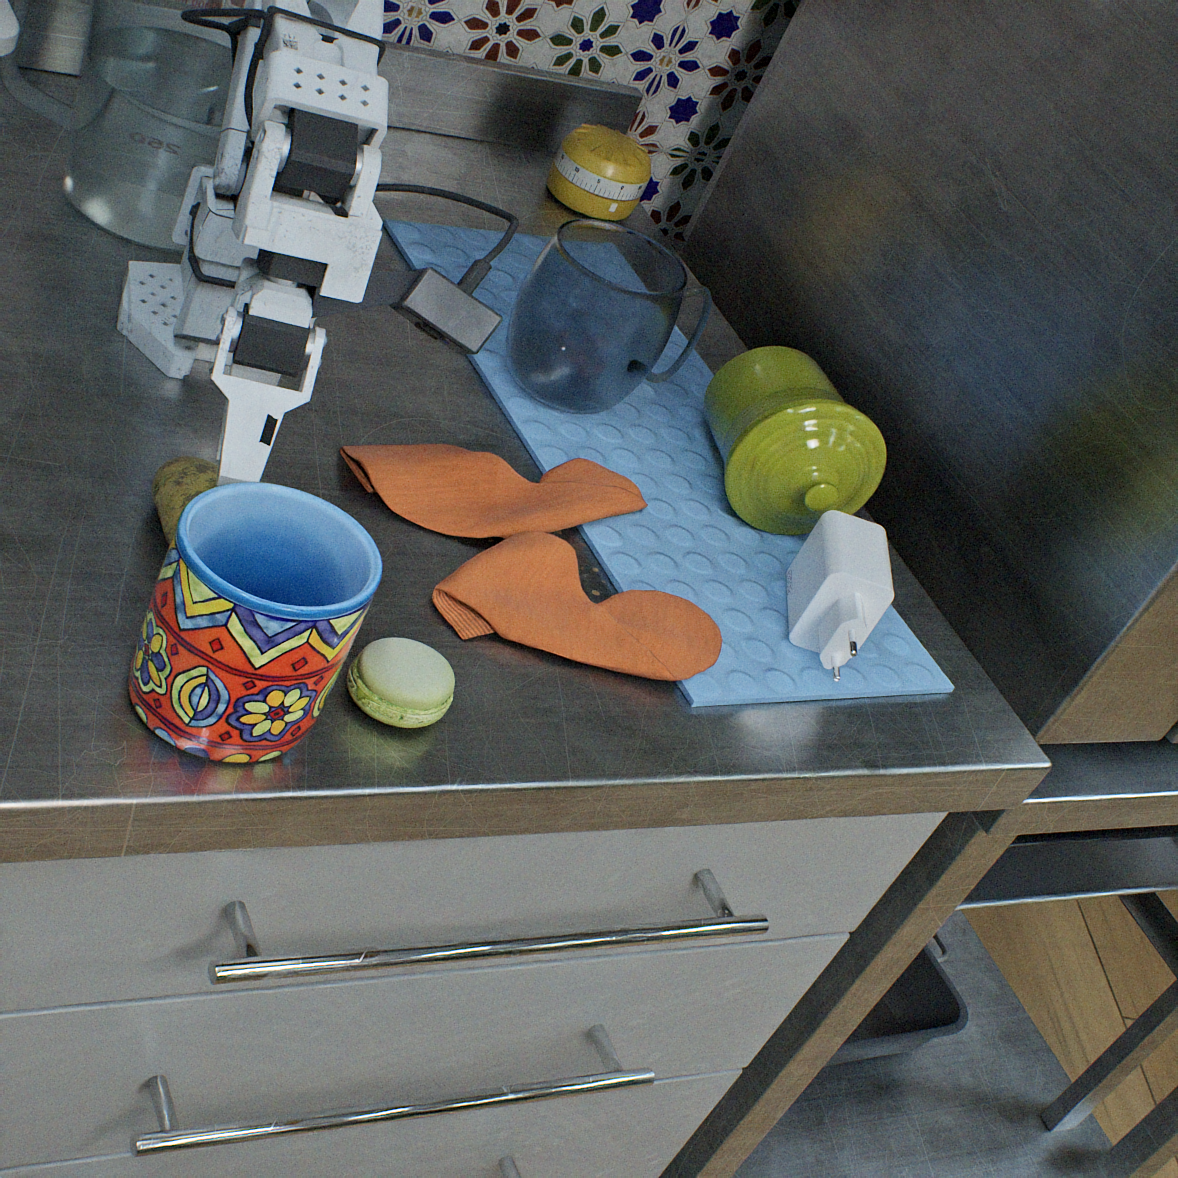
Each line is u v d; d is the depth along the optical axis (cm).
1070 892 150.4
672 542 101.4
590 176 127.6
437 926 94.8
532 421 105.7
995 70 112.3
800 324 128.2
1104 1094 176.5
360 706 81.8
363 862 88.1
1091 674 104.9
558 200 130.5
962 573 113.9
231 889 85.9
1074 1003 218.2
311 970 85.4
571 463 103.2
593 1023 108.9
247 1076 99.1
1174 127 100.5
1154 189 101.6
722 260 136.3
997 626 111.2
